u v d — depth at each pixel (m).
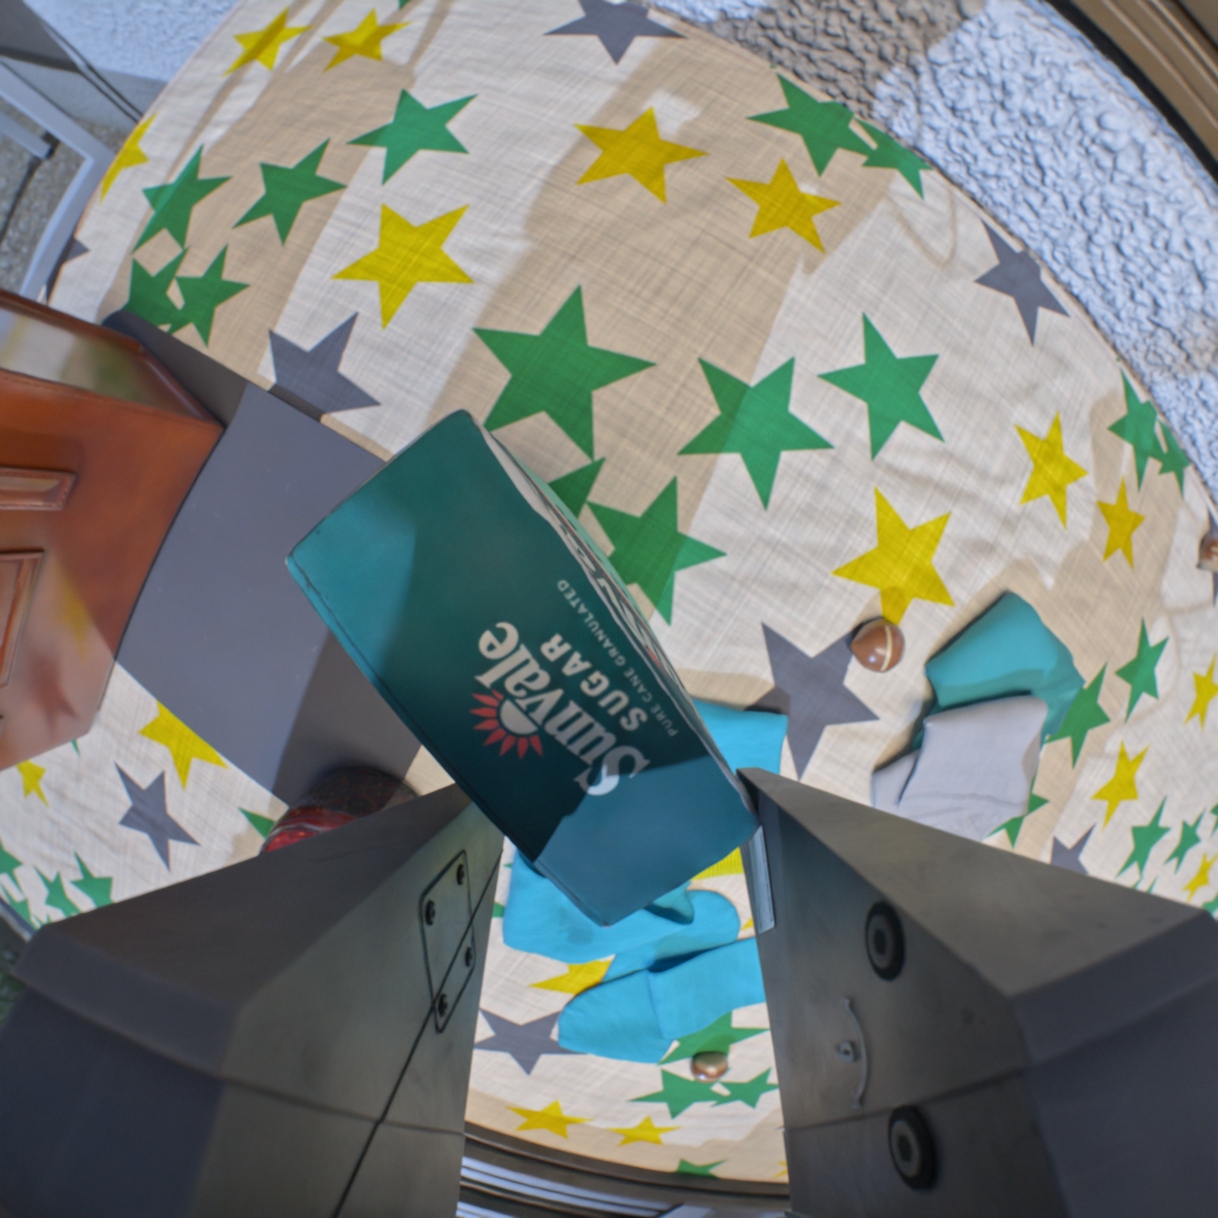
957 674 0.250
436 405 0.239
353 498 0.072
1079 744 0.279
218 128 0.199
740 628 0.259
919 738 0.265
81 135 0.575
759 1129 0.334
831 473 0.248
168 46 0.422
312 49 0.192
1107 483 0.250
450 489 0.072
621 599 0.121
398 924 0.051
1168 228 0.177
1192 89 0.107
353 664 0.254
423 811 0.078
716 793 0.085
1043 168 0.213
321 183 0.214
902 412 0.243
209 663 0.252
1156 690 0.276
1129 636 0.267
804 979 0.059
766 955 0.078
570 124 0.214
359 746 0.261
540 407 0.241
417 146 0.213
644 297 0.233
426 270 0.227
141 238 0.210
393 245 0.224
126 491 0.184
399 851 0.059
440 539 0.074
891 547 0.255
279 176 0.211
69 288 0.211
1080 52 0.134
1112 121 0.149
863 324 0.236
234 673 0.253
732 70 0.206
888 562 0.256
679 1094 0.318
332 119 0.205
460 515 0.073
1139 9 0.094
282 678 0.254
